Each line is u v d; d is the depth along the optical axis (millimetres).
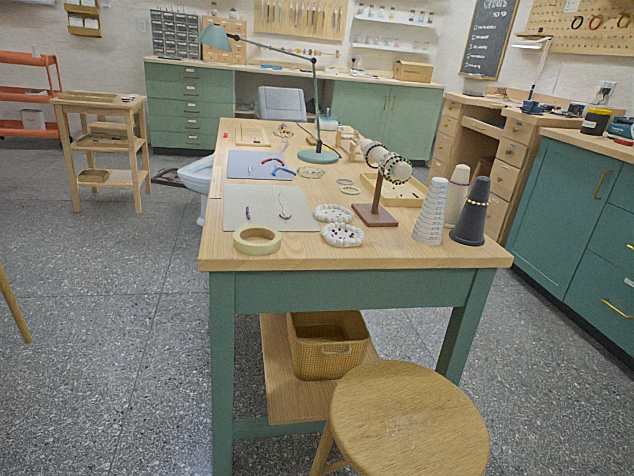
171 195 3144
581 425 1510
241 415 1396
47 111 4142
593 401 1625
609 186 1846
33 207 2712
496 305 2182
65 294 1907
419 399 890
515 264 2540
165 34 3975
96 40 3952
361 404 862
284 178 1357
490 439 1411
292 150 1727
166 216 2789
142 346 1648
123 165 3680
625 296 1771
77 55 3978
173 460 1232
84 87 4107
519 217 2408
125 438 1282
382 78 4373
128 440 1277
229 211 1060
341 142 1964
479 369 1720
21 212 2629
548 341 1944
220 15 4048
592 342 1973
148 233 2537
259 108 2992
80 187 3107
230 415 1075
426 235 997
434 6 4384
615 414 1576
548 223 2197
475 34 3829
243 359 1635
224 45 1366
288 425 1150
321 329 1501
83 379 1473
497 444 1396
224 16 4058
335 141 1971
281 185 1289
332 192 1289
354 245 951
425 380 943
